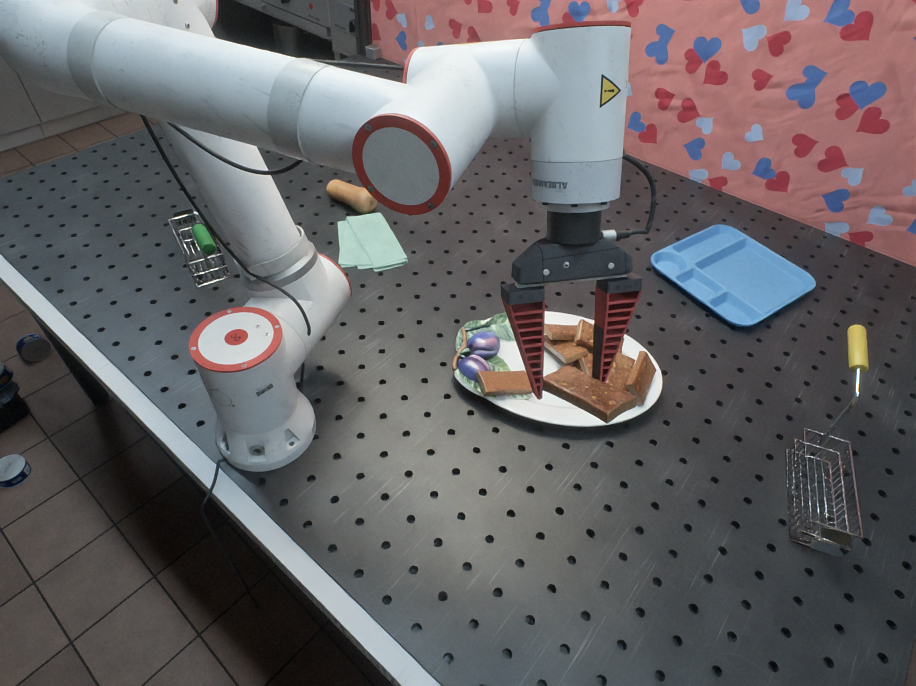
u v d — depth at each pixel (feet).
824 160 4.185
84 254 3.835
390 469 2.810
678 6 4.257
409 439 2.937
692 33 4.294
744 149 4.498
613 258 1.733
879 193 4.076
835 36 3.760
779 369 3.419
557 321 3.486
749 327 3.645
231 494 2.690
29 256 3.794
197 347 2.387
